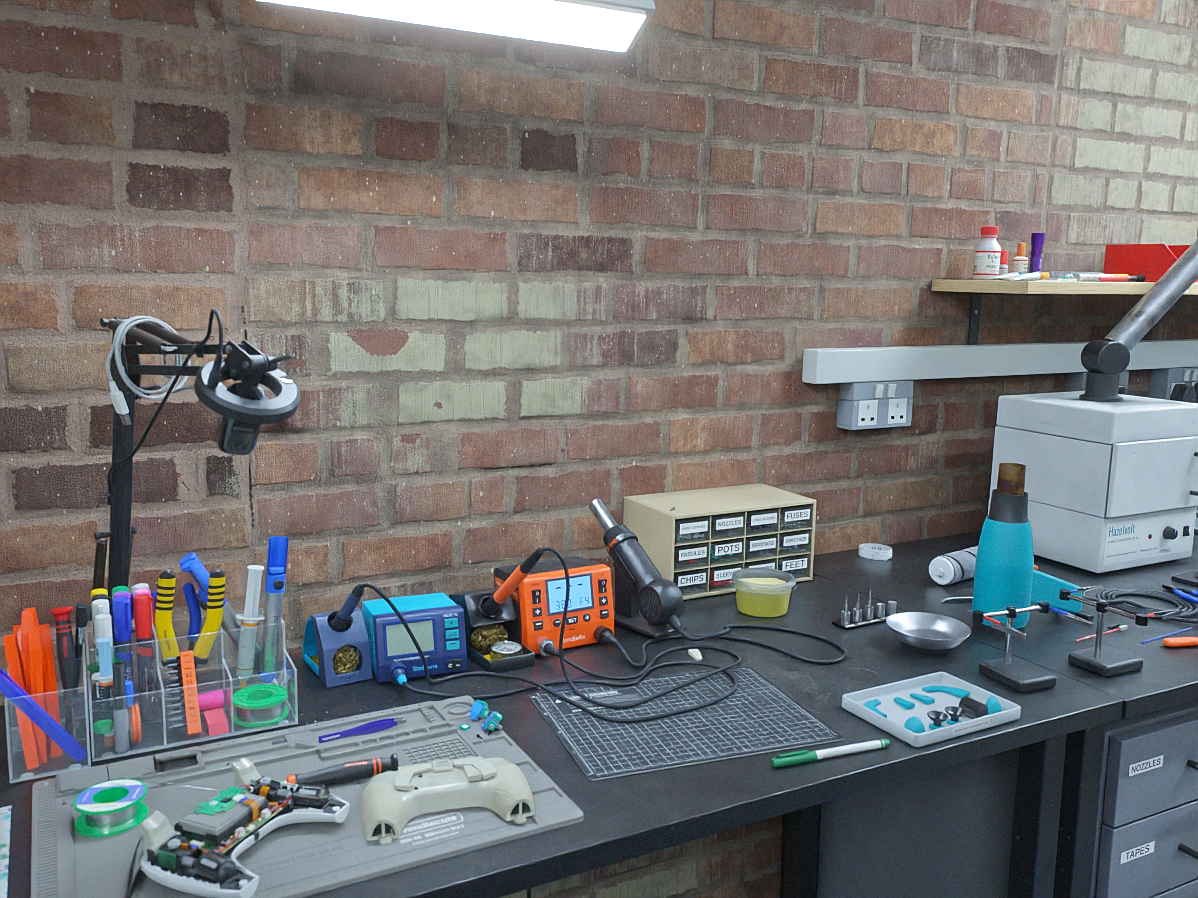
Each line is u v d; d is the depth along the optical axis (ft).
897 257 6.272
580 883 5.849
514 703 4.001
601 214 5.274
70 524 4.321
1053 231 6.888
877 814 5.820
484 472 5.184
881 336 6.307
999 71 6.435
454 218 4.903
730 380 5.814
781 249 5.850
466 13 3.979
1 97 3.989
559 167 5.120
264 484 4.671
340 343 4.737
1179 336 7.690
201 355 3.255
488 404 5.137
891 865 5.748
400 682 4.041
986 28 6.325
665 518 5.224
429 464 5.036
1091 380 6.208
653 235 5.439
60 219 4.140
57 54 4.052
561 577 4.532
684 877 6.210
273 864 2.894
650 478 5.665
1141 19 6.966
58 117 4.085
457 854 2.968
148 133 4.240
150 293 4.332
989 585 4.863
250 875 2.757
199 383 3.022
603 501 5.541
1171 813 4.733
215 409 2.995
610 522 4.985
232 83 4.364
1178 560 6.275
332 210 4.628
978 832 5.184
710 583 5.400
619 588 4.951
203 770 3.379
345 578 4.917
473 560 5.227
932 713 3.858
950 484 6.800
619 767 3.483
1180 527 6.168
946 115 6.289
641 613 4.752
